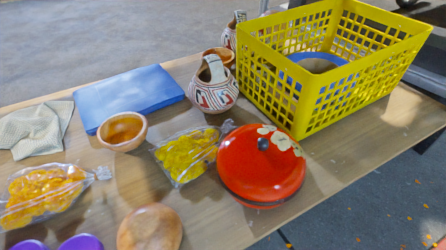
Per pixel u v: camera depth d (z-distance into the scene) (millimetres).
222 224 539
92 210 567
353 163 649
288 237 704
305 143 702
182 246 507
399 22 762
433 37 1041
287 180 472
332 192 589
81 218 554
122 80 895
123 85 874
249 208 564
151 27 1775
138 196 591
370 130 733
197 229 532
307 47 974
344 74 581
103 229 535
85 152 693
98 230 534
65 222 548
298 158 503
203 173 635
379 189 808
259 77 791
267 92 714
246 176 475
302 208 562
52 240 521
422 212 750
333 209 762
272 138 532
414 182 824
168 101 819
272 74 657
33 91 1238
